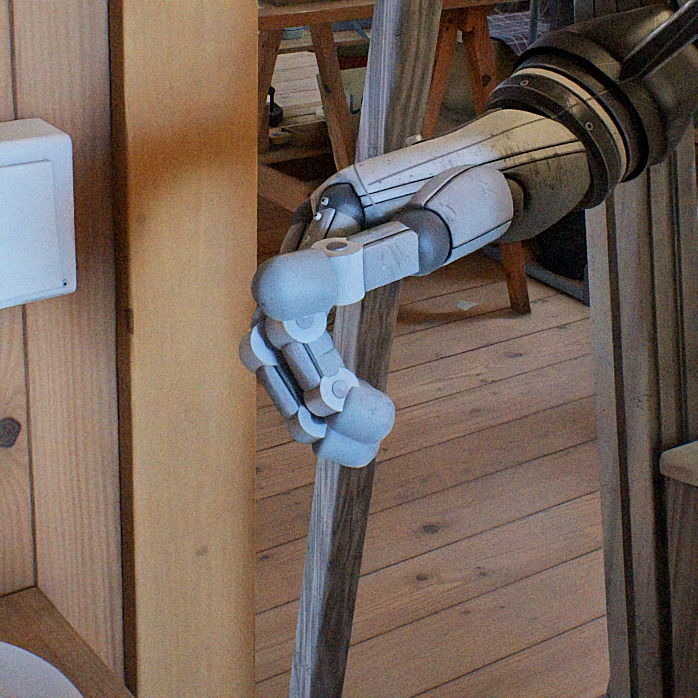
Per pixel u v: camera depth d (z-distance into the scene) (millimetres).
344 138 3789
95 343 732
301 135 4269
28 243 650
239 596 805
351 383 501
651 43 563
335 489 1243
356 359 1188
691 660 900
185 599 784
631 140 577
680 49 558
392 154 537
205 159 722
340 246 491
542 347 3261
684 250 904
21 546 737
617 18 583
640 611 935
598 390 938
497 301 3501
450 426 2896
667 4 590
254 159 739
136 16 682
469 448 2814
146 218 712
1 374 706
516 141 548
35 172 646
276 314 477
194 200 725
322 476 1258
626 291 904
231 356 761
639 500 921
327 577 1279
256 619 2277
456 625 2277
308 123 4374
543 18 4156
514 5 4246
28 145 646
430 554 2464
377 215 518
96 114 701
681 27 552
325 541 1269
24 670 663
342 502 1248
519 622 2289
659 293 896
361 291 493
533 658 2205
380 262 495
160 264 723
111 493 760
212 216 733
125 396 739
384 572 2409
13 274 647
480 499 2636
